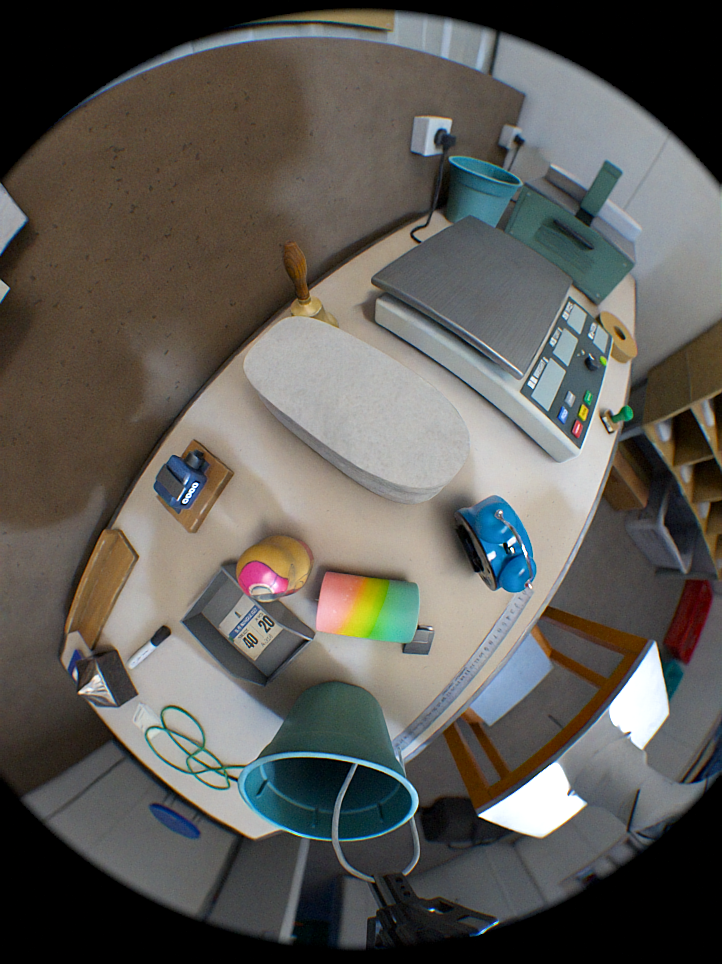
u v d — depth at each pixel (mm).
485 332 268
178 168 107
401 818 124
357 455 252
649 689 227
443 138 216
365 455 252
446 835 538
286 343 274
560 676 942
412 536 325
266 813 126
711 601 737
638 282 456
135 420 298
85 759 466
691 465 571
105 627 297
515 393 293
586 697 897
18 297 66
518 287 285
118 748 769
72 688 347
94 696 202
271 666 293
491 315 274
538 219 329
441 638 302
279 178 198
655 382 606
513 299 280
